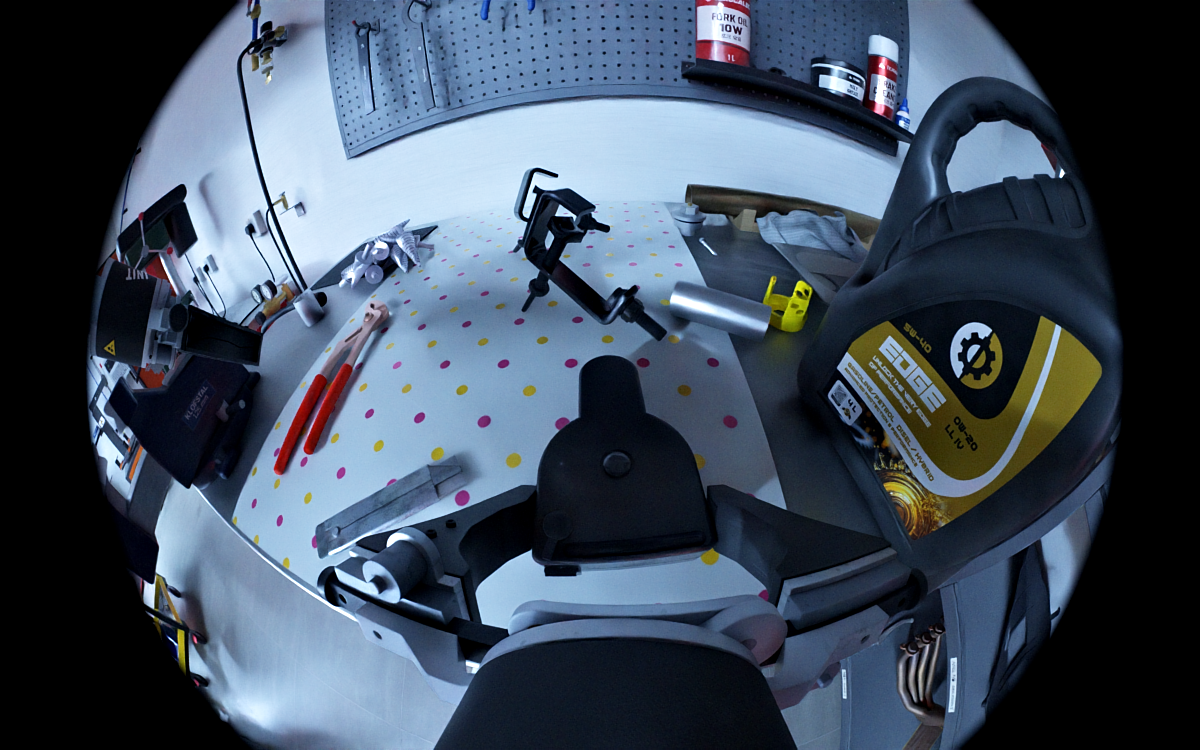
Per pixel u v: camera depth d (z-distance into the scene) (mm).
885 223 122
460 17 257
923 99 243
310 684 331
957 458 71
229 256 519
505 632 51
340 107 329
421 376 228
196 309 59
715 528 115
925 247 92
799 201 415
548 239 417
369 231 589
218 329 87
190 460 100
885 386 117
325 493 148
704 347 240
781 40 282
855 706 281
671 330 257
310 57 204
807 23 226
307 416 192
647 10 273
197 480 106
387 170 485
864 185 465
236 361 103
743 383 212
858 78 230
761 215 439
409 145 454
